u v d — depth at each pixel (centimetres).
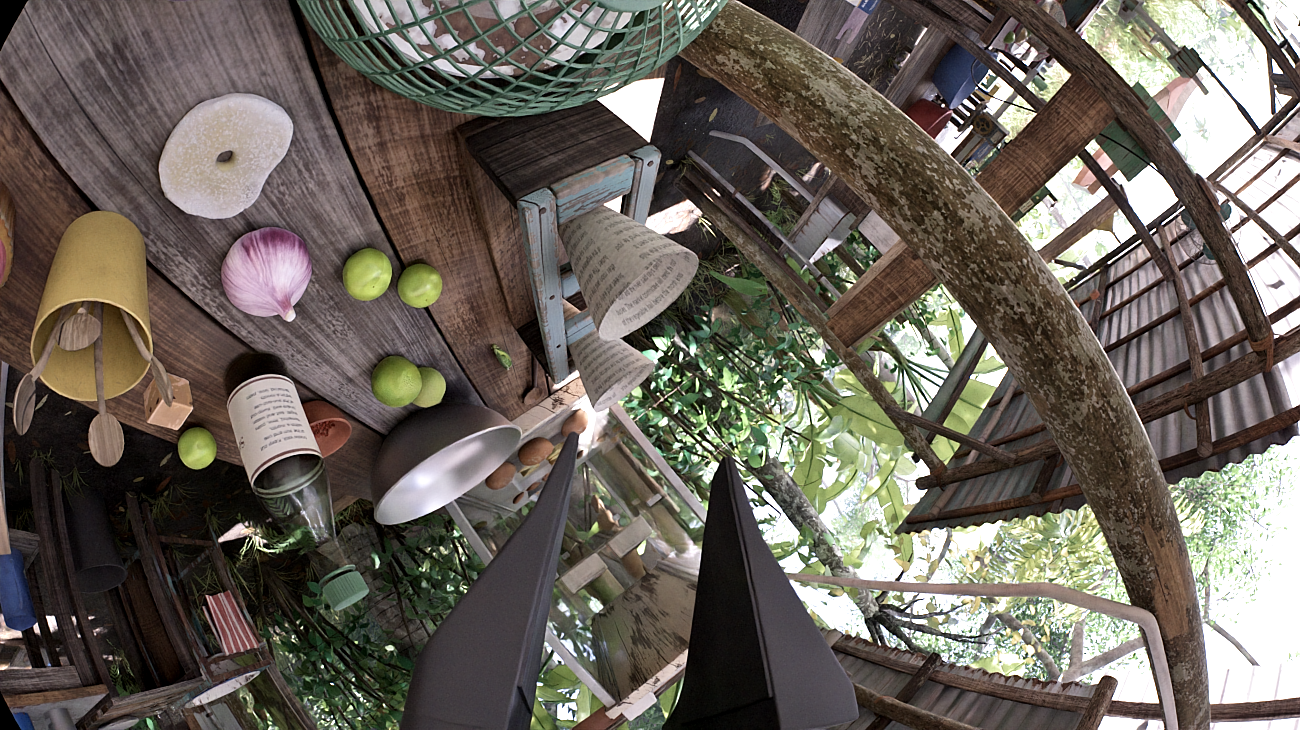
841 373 534.0
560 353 41.3
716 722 8.8
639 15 23.2
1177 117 125.3
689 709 10.5
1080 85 55.4
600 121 24.8
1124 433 19.1
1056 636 525.9
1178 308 98.7
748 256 198.4
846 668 149.1
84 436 47.2
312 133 15.8
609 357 41.2
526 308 46.9
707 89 157.6
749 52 27.5
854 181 28.4
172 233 12.1
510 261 37.6
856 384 514.0
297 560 205.0
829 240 203.2
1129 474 18.9
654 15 23.1
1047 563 347.5
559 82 24.1
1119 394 19.5
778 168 186.8
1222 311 69.6
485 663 6.2
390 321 33.8
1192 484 369.7
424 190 25.6
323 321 27.2
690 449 318.9
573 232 25.9
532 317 49.6
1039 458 120.2
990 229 22.5
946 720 74.0
